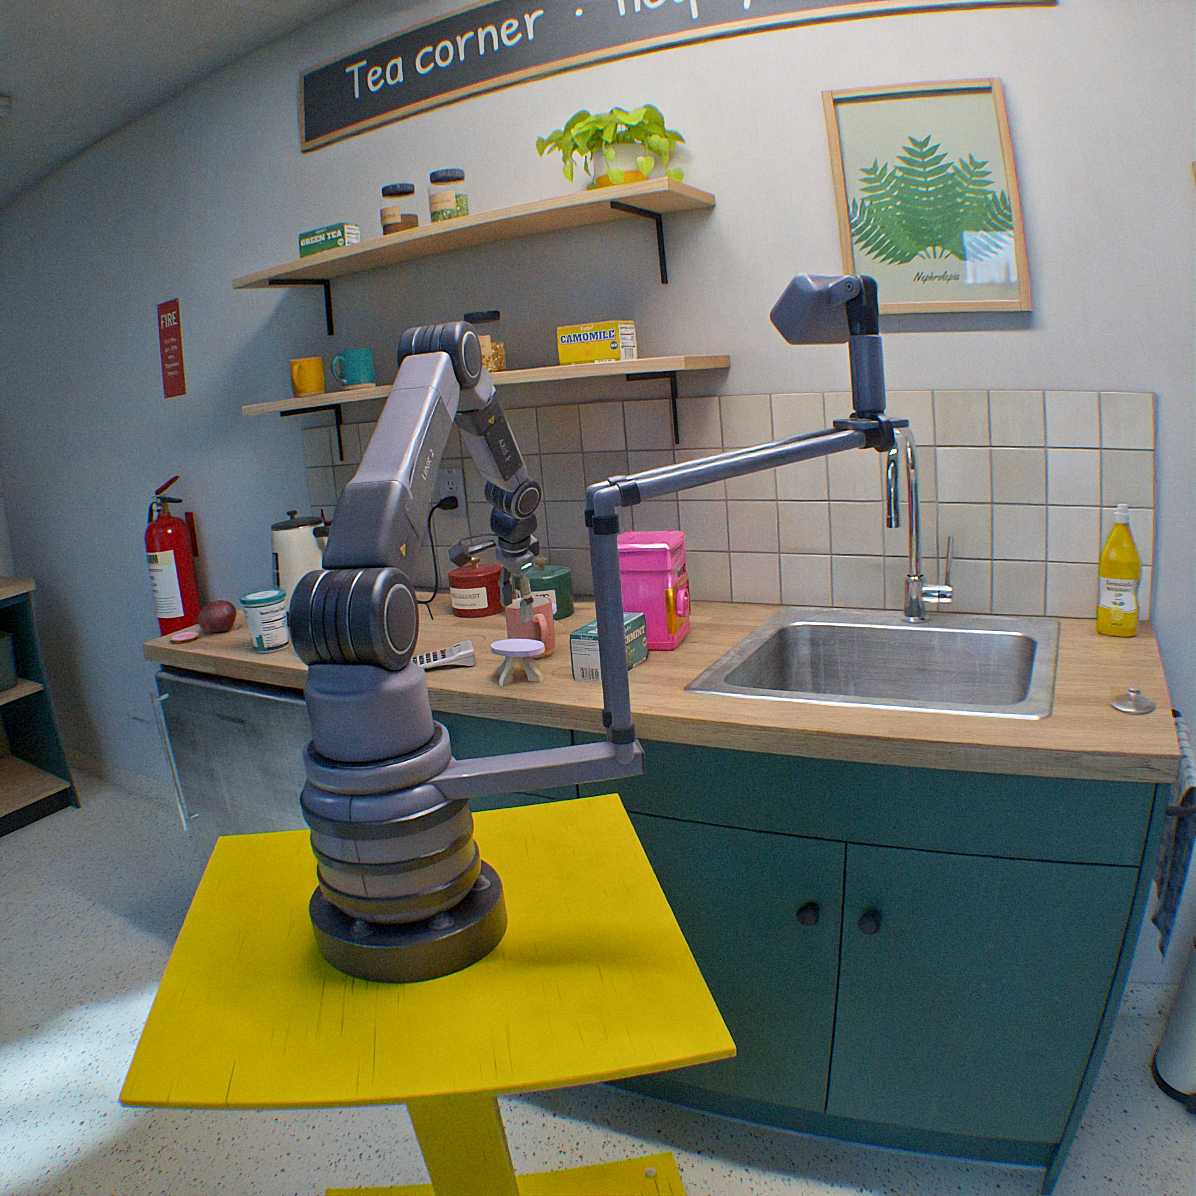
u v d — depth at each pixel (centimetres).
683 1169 142.1
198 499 260.5
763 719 122.1
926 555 161.7
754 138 158.1
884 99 143.2
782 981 132.9
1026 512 150.5
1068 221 134.2
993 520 154.0
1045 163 133.1
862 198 150.7
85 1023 183.8
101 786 332.7
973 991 117.1
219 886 100.8
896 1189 128.0
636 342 181.0
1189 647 140.2
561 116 175.7
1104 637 138.0
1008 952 113.2
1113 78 121.5
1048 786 106.1
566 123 159.5
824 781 122.0
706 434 177.5
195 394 251.1
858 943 124.9
